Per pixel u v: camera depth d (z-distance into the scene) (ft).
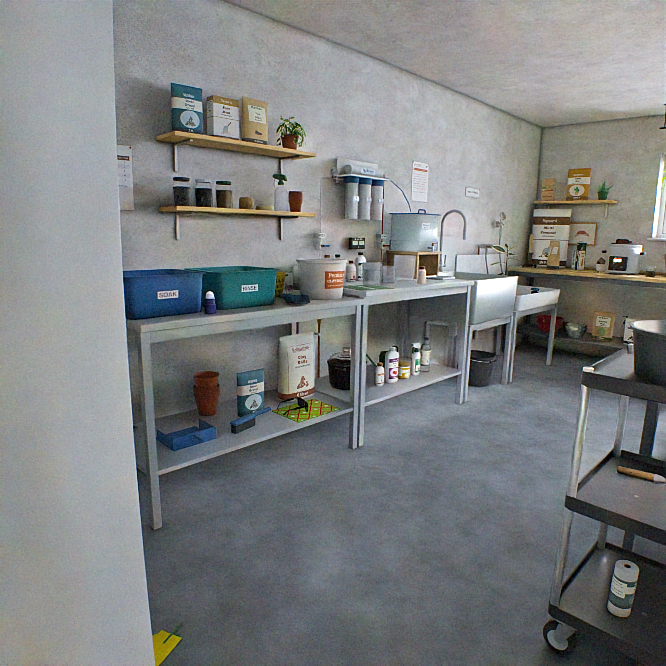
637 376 4.179
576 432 4.169
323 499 7.431
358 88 10.675
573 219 16.822
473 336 15.849
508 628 4.927
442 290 10.561
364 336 8.952
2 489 2.221
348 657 4.567
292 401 9.277
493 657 4.565
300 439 9.613
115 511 2.637
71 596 2.523
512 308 12.919
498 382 13.607
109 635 2.708
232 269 8.247
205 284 7.262
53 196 2.197
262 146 8.419
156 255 8.077
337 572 5.790
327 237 10.711
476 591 5.480
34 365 2.249
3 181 2.047
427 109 12.469
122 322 2.517
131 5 7.137
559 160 16.887
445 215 12.901
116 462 2.603
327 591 5.465
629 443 9.565
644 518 4.030
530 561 6.004
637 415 11.125
